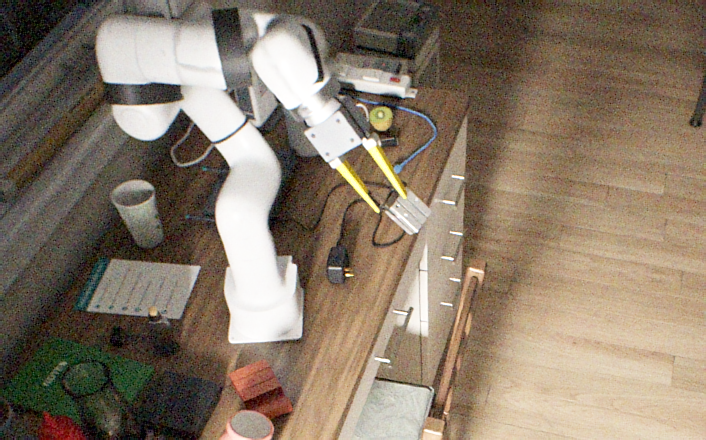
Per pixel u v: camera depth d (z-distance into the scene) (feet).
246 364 4.658
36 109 4.883
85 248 5.180
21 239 4.512
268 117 5.999
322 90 3.492
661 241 9.076
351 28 9.199
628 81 10.917
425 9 8.870
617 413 7.646
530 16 11.817
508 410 7.623
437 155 5.847
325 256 5.199
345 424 4.637
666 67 11.148
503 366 7.935
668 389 7.837
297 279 4.809
